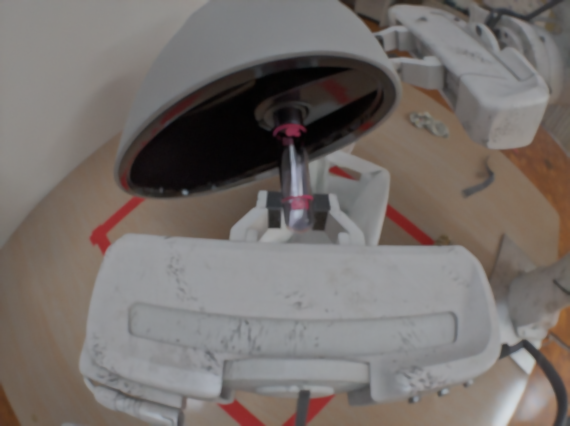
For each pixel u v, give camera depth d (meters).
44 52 0.316
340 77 0.128
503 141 0.119
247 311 0.100
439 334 0.092
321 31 0.104
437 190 0.594
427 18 0.170
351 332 0.096
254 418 0.351
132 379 0.078
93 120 0.561
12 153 0.384
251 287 0.108
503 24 0.125
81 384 0.337
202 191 0.295
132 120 0.163
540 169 1.742
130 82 0.581
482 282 0.102
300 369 0.072
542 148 1.948
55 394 0.307
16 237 0.476
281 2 0.119
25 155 0.425
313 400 0.371
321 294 0.106
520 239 0.533
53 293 0.422
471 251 0.514
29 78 0.323
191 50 0.131
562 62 0.092
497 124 0.109
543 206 0.601
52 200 0.540
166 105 0.130
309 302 0.103
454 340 0.089
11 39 0.213
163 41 0.568
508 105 0.097
